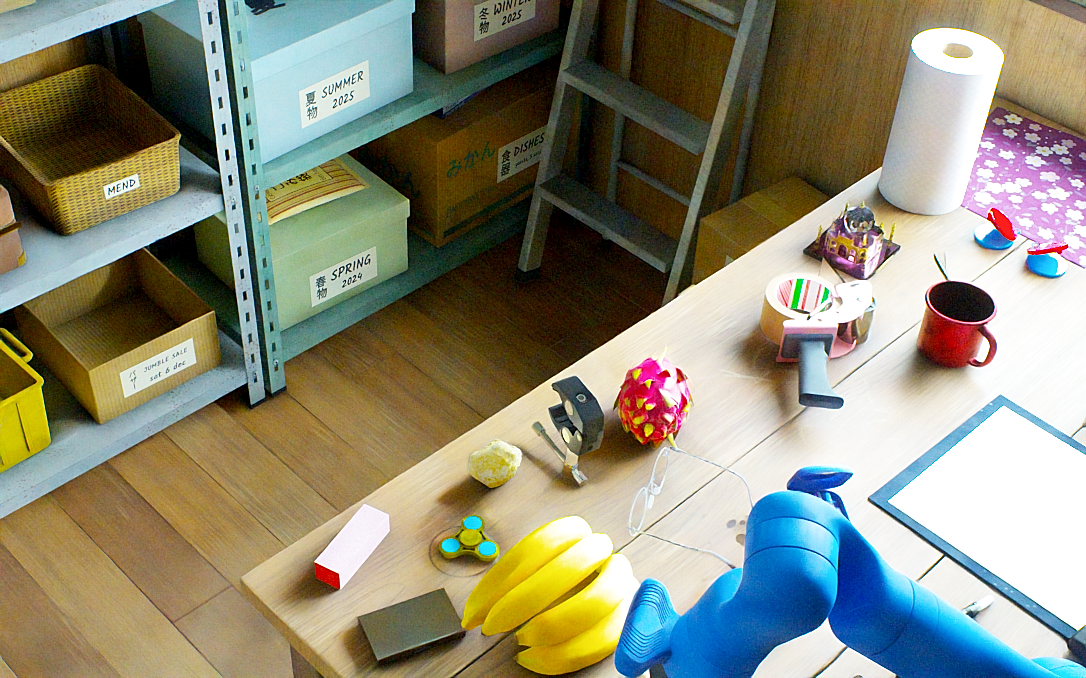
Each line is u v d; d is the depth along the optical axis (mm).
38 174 2226
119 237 2293
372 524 1522
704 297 1878
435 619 1446
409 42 2589
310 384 2785
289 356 2731
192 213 2369
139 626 2332
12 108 2419
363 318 2942
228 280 2828
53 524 2490
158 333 2724
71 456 2476
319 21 2434
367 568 1510
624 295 3030
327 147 2519
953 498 1613
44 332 2549
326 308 2800
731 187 2866
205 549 2460
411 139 2848
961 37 1958
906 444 1682
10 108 2417
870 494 1619
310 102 2475
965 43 1946
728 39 2692
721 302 1871
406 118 2629
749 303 1872
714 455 1657
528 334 2924
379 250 2816
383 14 2497
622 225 2790
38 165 2429
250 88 2318
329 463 2626
